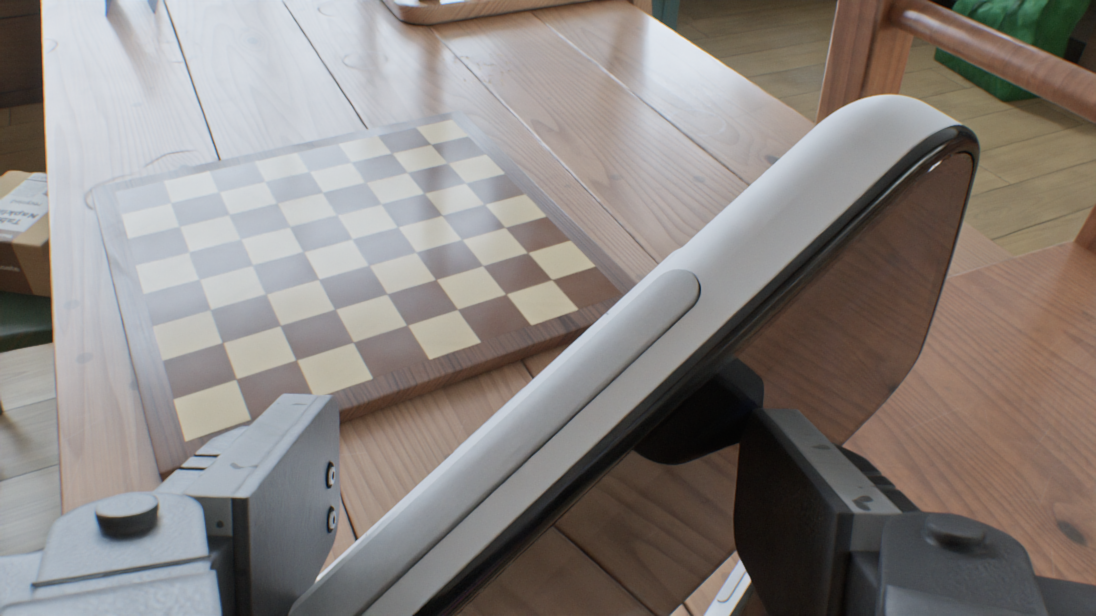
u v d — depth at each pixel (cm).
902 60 44.8
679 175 84.5
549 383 9.5
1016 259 70.5
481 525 8.9
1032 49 36.7
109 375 58.7
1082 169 247.6
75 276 67.2
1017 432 54.5
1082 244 72.5
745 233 9.7
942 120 10.1
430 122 88.4
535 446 9.1
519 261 69.5
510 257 69.9
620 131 91.5
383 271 67.6
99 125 87.3
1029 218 223.9
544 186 81.6
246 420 54.4
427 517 9.1
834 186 9.6
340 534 49.3
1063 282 68.2
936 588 6.4
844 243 9.4
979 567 6.8
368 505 51.1
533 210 75.8
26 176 116.6
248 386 56.8
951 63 301.4
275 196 75.7
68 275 67.3
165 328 61.0
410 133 86.3
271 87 96.2
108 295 65.6
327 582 9.1
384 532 9.2
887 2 41.9
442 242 71.2
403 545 9.0
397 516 9.3
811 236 9.4
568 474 8.9
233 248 69.1
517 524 8.8
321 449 10.6
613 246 74.1
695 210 79.4
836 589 8.2
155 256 67.8
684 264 9.8
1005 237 215.8
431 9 111.7
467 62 104.2
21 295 109.9
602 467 9.0
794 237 9.5
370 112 92.3
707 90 101.0
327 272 67.2
